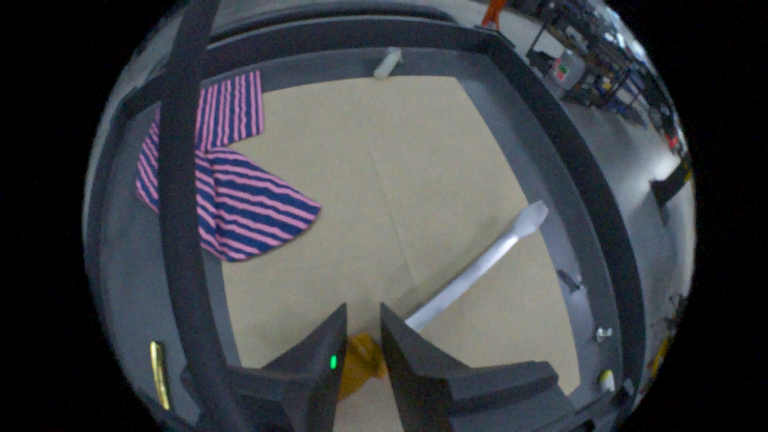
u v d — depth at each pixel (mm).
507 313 148
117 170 131
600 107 2072
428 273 150
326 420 69
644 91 3265
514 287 156
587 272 172
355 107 190
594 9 4488
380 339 117
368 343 109
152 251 121
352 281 141
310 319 129
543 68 1699
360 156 173
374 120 188
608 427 108
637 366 116
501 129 212
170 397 85
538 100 219
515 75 236
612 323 158
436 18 269
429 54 243
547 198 192
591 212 191
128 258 112
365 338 112
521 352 139
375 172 170
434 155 184
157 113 145
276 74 196
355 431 108
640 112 2792
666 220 1760
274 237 136
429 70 229
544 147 217
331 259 144
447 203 170
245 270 132
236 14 1753
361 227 154
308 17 230
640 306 133
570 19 1153
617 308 162
